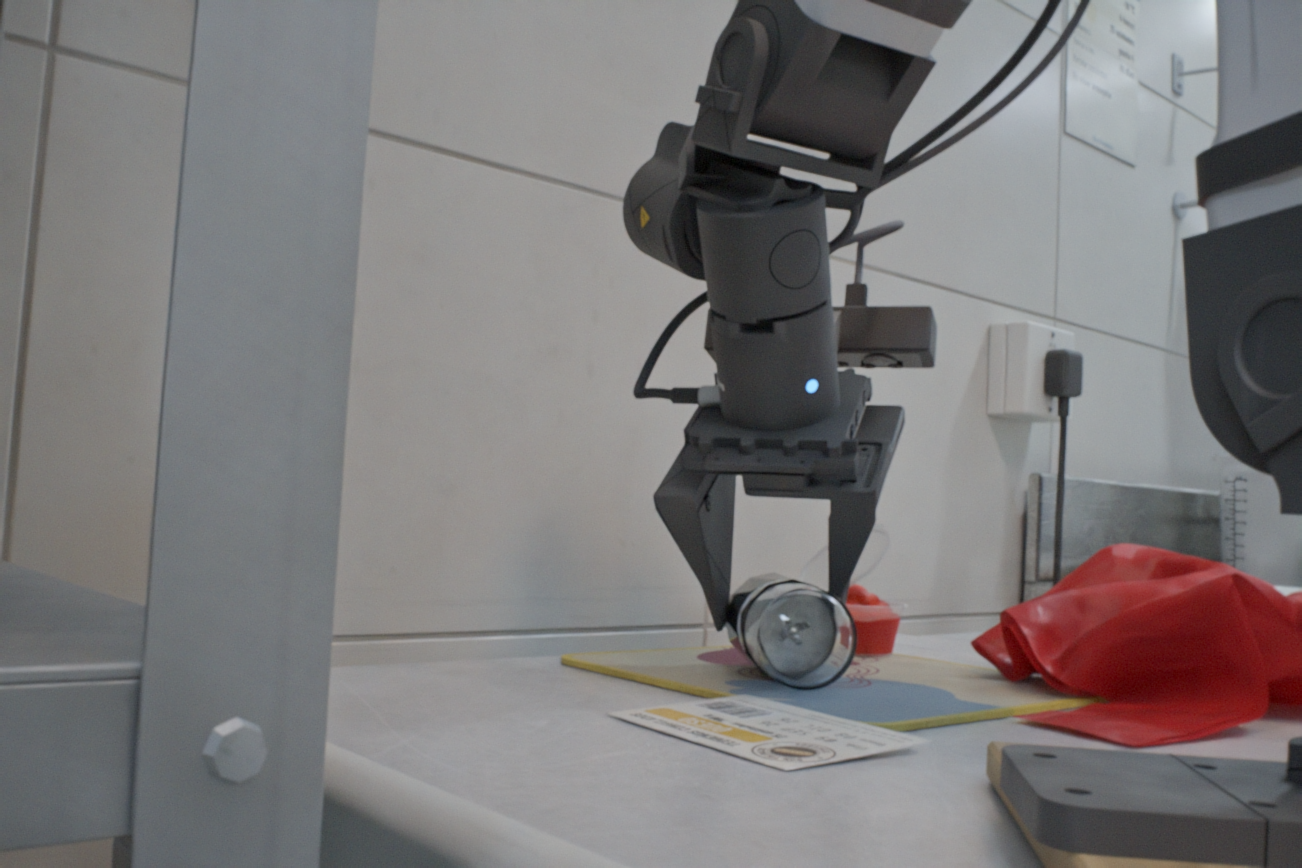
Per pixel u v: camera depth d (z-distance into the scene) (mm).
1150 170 1281
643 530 794
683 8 822
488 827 294
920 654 719
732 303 526
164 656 203
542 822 300
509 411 724
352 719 420
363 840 327
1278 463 272
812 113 494
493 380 716
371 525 662
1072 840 249
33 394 547
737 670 580
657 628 804
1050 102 1144
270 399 216
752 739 413
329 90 224
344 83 226
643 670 562
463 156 705
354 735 393
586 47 765
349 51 227
